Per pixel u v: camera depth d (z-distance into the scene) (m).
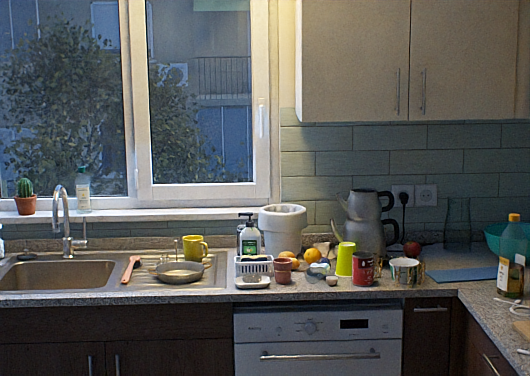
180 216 3.550
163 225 3.586
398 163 3.573
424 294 3.050
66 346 3.072
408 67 3.156
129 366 3.100
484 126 3.555
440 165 3.584
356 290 3.039
